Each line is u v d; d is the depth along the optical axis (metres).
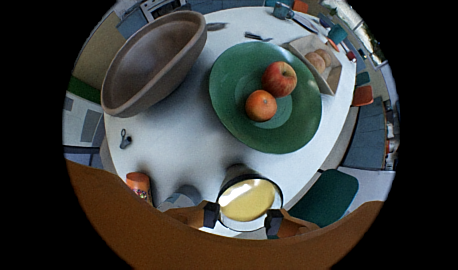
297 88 0.206
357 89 0.374
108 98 0.104
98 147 0.769
